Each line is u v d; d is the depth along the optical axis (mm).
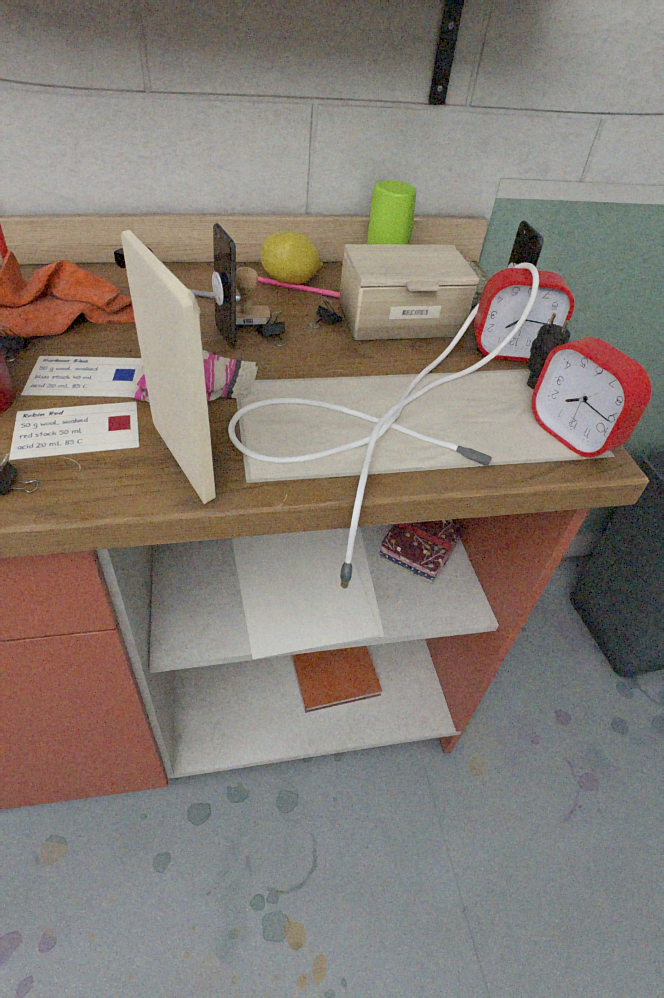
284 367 754
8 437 622
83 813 1187
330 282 926
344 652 1328
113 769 1031
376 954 1062
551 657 1523
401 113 850
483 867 1175
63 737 915
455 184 938
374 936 1081
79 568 643
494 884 1155
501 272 752
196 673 1291
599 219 1020
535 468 653
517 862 1185
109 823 1178
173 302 443
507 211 983
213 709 1239
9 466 573
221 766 1161
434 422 696
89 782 1054
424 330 820
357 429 676
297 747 1198
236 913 1090
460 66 819
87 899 1086
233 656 930
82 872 1115
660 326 1212
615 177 972
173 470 607
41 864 1119
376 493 606
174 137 822
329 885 1134
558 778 1310
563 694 1453
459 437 680
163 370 536
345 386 734
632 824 1251
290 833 1193
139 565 891
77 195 852
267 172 877
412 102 842
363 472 603
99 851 1142
